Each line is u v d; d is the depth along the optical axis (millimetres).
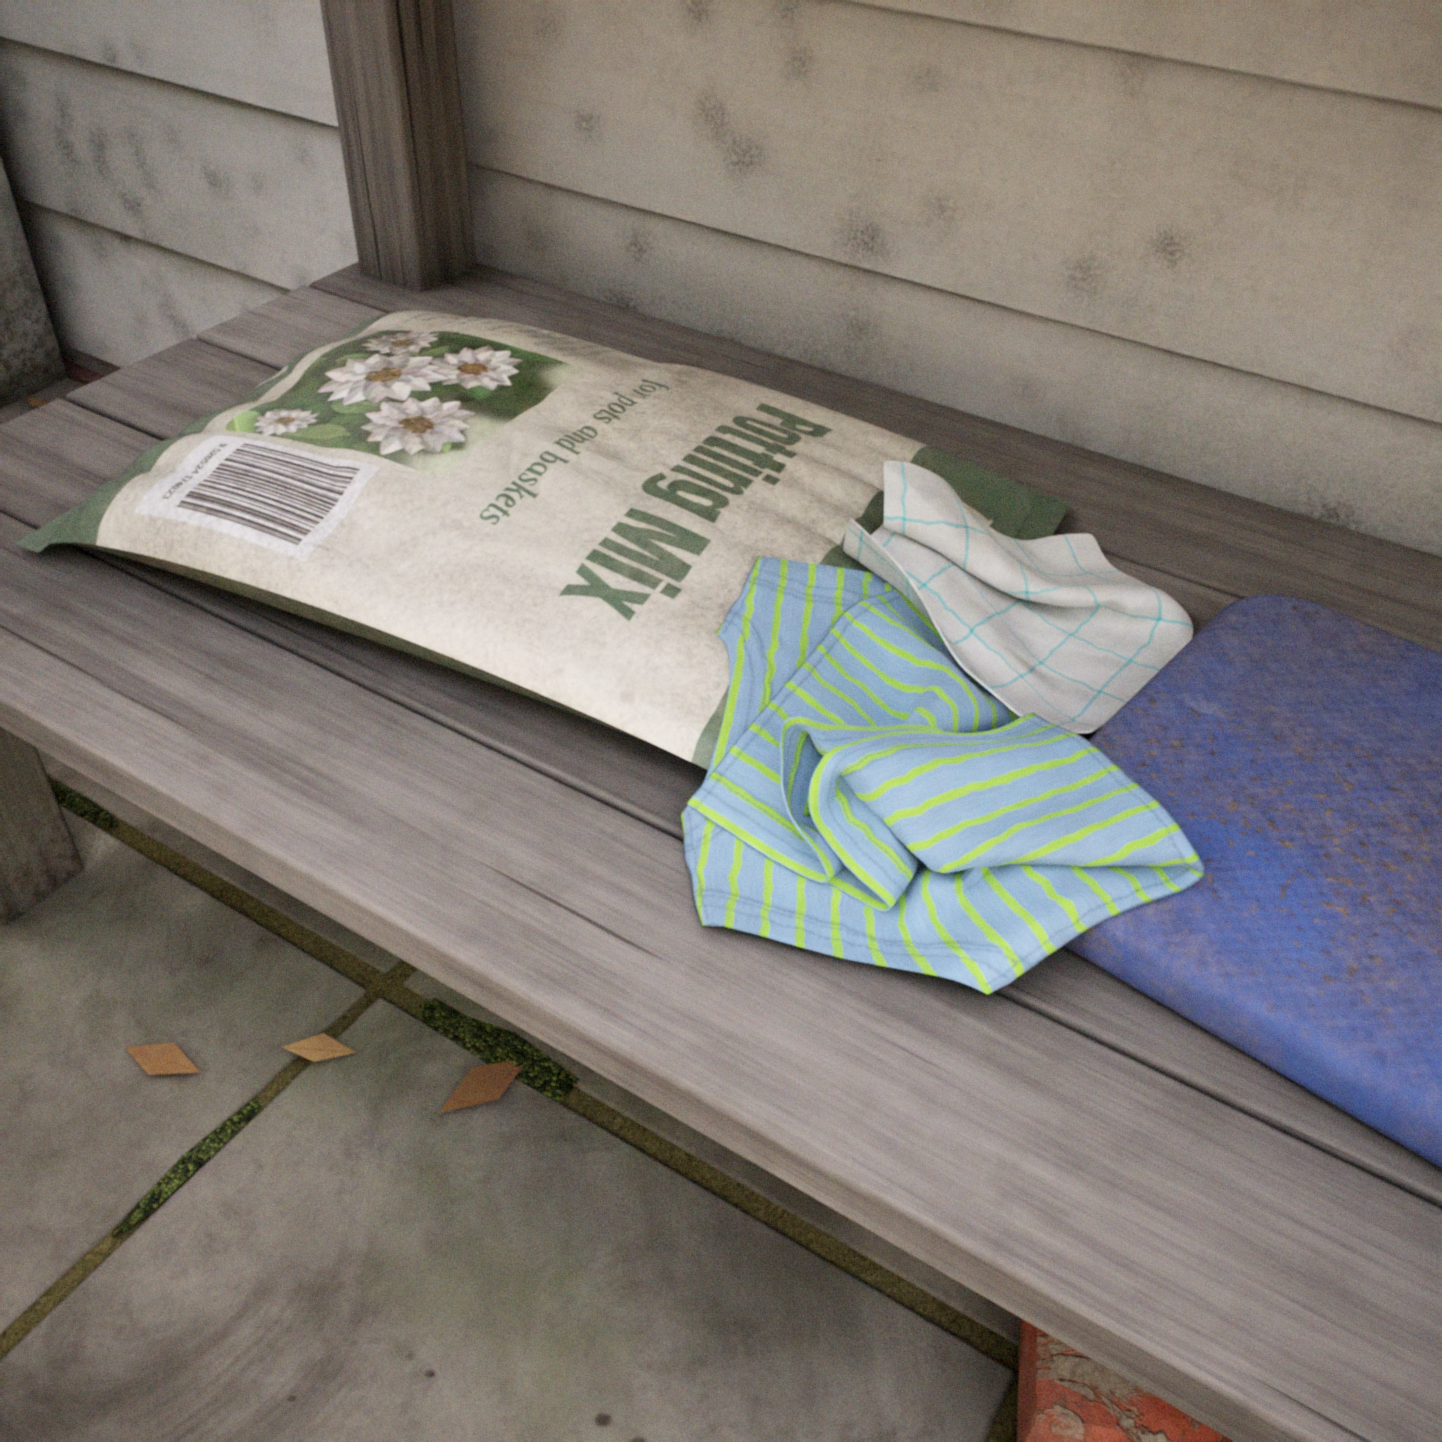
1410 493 758
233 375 861
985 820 524
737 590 624
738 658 592
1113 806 517
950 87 775
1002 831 515
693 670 588
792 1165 465
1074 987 513
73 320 1373
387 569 632
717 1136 483
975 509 715
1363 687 606
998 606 669
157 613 673
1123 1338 415
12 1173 730
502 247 1019
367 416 695
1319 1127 470
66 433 803
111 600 680
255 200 1136
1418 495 756
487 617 610
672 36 852
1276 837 534
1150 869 515
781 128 843
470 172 1000
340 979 832
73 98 1195
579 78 903
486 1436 635
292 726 612
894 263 847
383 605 622
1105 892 504
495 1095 769
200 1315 675
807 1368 661
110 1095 767
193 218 1188
